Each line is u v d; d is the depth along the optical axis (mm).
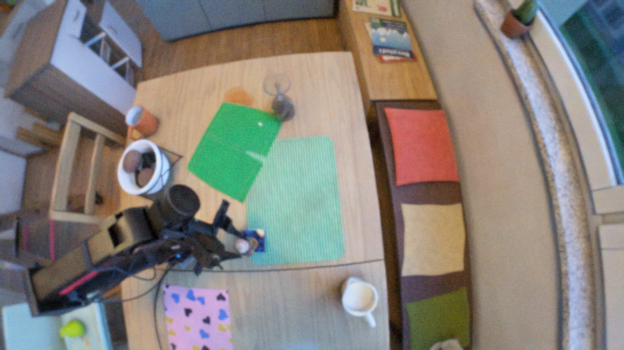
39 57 637
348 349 551
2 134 1043
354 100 723
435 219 925
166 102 729
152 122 666
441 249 894
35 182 1414
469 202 925
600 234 371
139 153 592
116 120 1224
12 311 470
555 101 508
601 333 330
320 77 743
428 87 1076
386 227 1358
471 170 899
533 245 555
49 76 696
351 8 1209
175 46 1702
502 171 705
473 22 706
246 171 663
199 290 587
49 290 226
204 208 644
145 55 1694
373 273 603
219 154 679
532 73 534
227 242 622
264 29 1718
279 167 669
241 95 728
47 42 659
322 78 742
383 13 1196
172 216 332
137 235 296
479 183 848
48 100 788
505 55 567
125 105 1244
